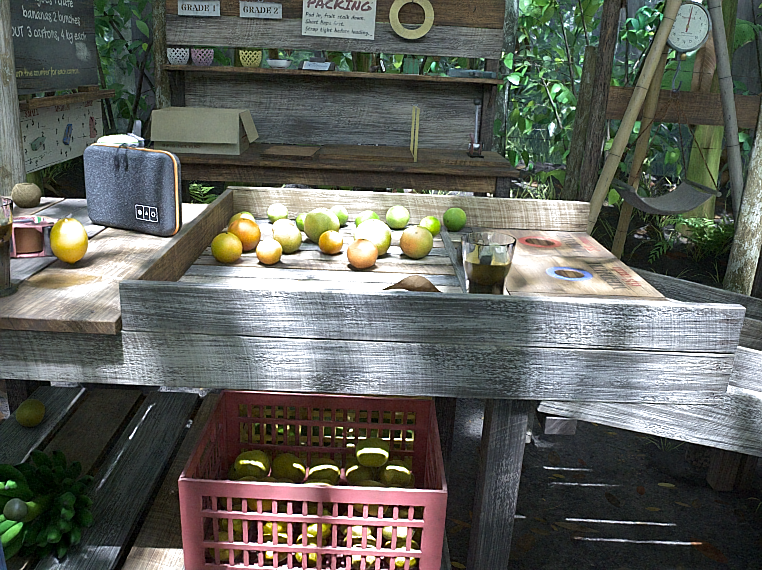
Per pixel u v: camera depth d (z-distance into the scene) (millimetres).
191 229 1306
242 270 1311
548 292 1267
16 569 1198
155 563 1240
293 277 1284
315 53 3052
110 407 1782
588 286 1314
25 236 1235
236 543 1176
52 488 1308
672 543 1789
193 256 1330
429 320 994
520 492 1990
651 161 6026
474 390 1031
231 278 1261
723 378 1031
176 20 3015
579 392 1035
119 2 3697
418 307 987
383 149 3017
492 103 3136
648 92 2965
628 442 2286
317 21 3024
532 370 1022
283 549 1176
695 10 2694
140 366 1012
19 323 967
